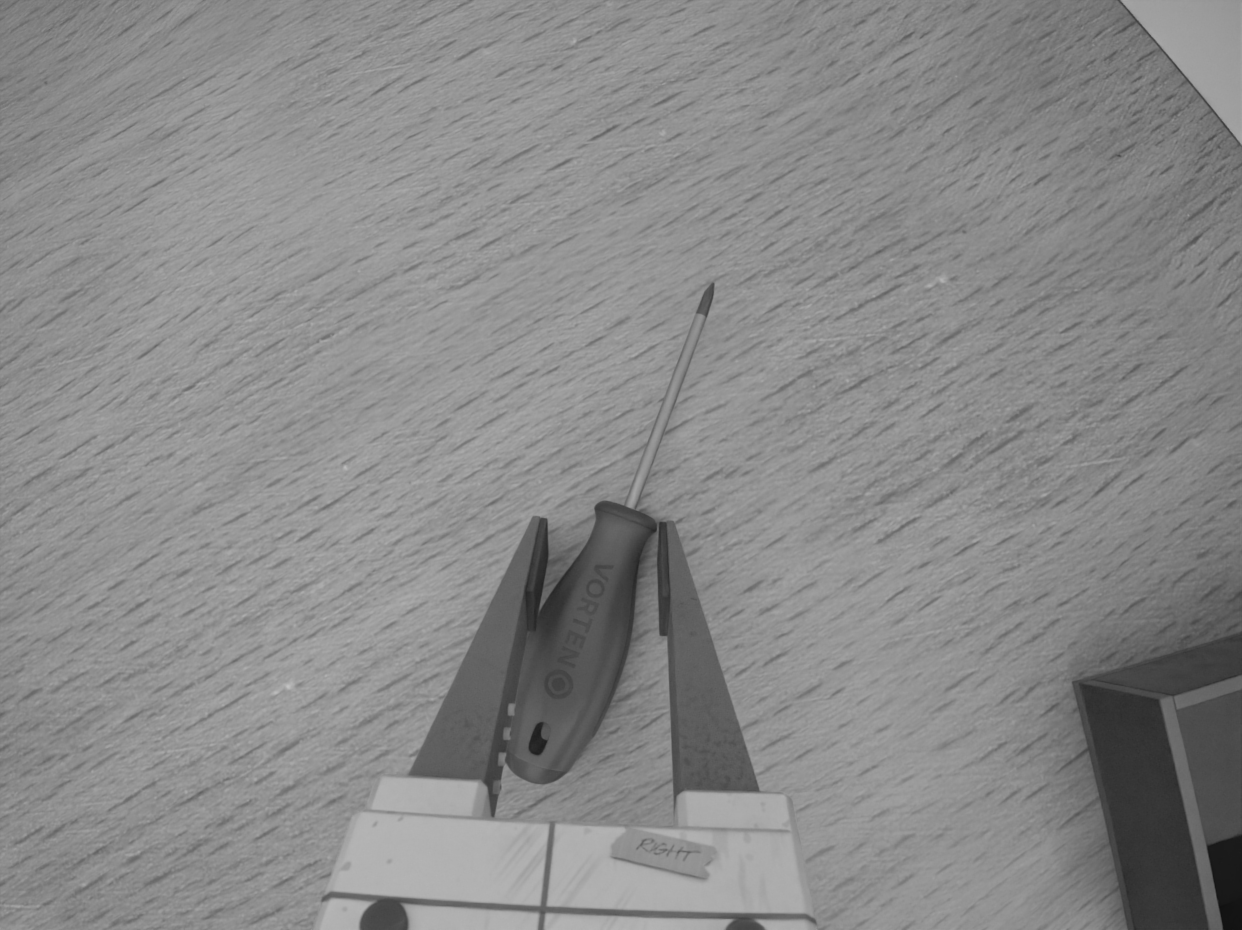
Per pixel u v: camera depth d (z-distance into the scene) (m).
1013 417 0.214
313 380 0.224
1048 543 0.208
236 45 0.244
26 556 0.220
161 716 0.211
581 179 0.231
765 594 0.209
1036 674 0.203
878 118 0.230
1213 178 0.223
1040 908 0.193
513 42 0.240
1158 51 0.231
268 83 0.241
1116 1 0.235
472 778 0.128
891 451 0.214
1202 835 0.159
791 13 0.237
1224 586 0.204
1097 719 0.191
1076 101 0.229
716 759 0.132
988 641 0.205
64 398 0.227
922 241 0.223
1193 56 0.222
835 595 0.208
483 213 0.230
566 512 0.215
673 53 0.237
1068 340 0.217
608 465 0.217
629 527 0.194
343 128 0.237
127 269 0.233
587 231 0.228
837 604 0.208
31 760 0.210
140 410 0.225
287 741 0.208
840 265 0.223
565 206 0.230
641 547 0.197
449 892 0.093
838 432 0.215
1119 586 0.205
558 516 0.215
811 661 0.206
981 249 0.222
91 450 0.224
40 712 0.212
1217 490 0.208
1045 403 0.214
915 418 0.215
